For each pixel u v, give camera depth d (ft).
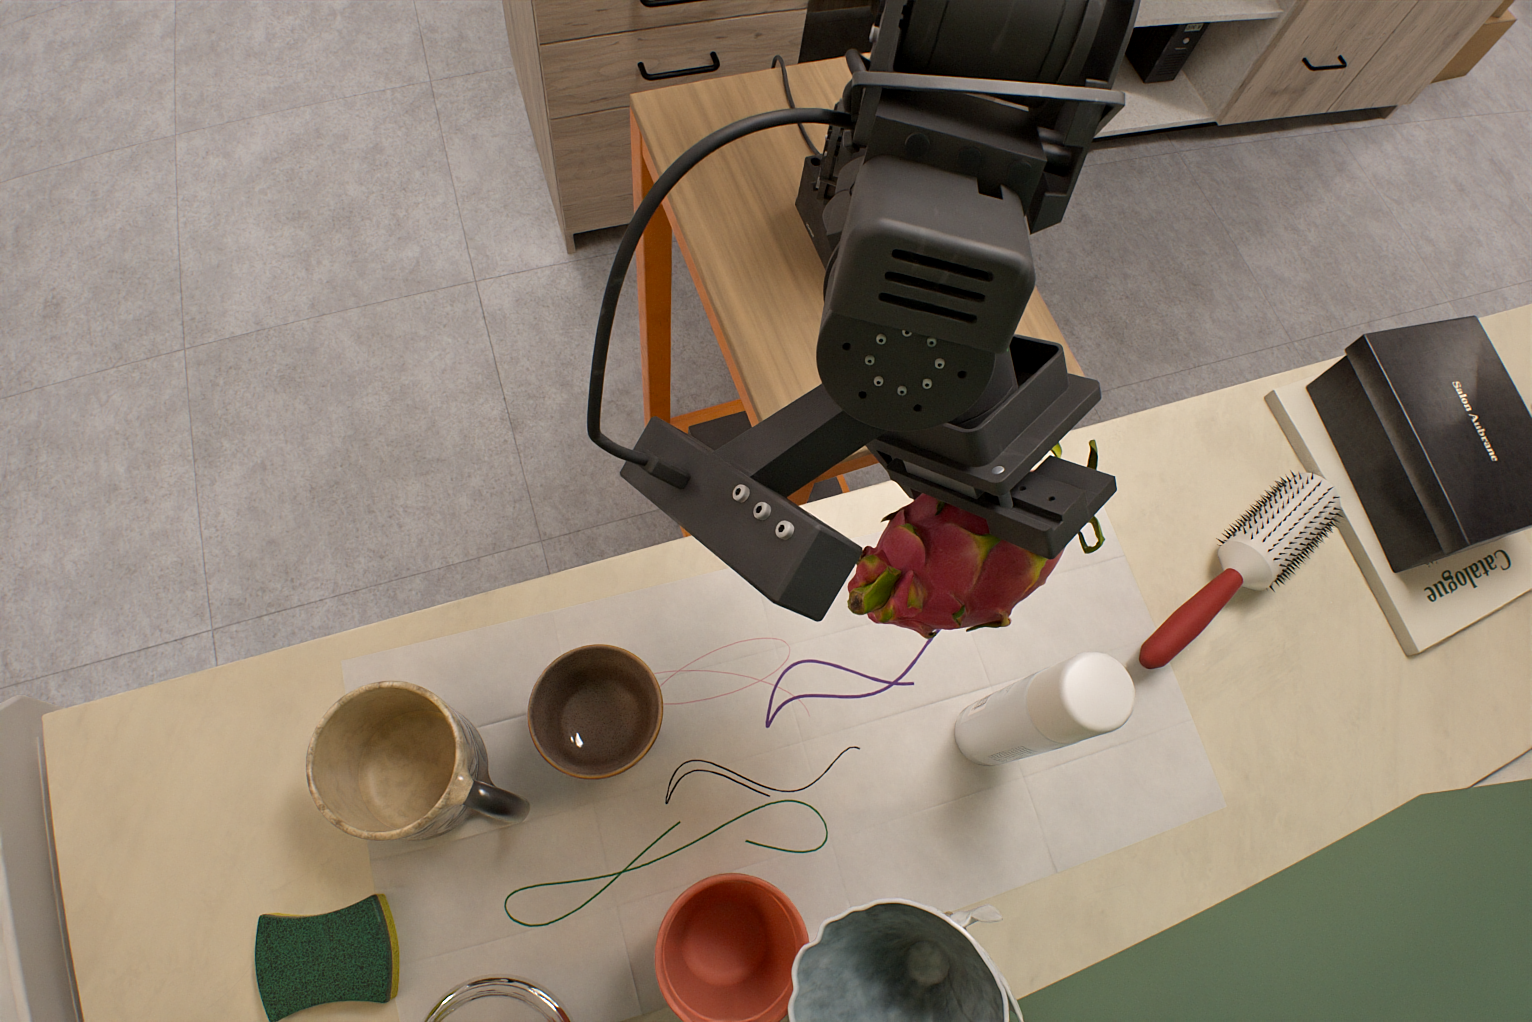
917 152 0.890
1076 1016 1.742
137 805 1.906
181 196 5.863
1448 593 2.540
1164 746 2.302
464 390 5.608
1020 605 2.395
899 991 1.745
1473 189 7.837
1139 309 6.609
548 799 2.050
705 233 2.736
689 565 2.311
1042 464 1.215
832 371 0.925
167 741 1.969
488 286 5.913
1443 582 2.552
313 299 5.701
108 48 6.284
